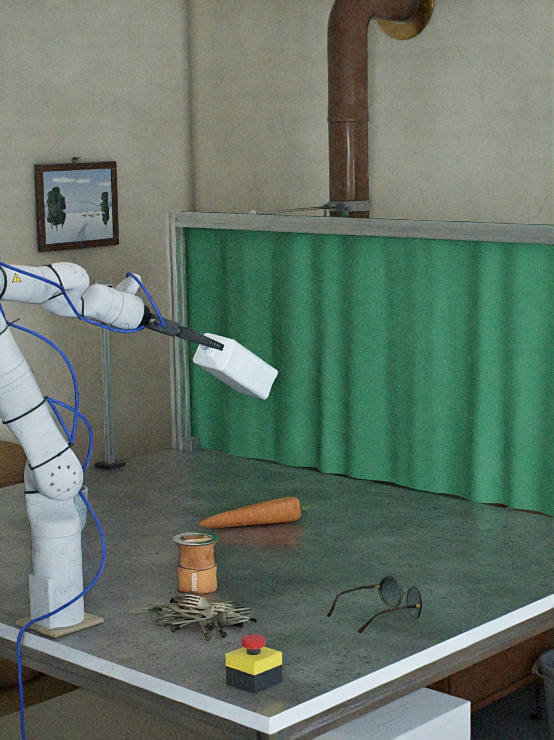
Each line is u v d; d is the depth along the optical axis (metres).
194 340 3.015
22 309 4.950
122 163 5.214
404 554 3.220
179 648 2.669
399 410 3.802
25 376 2.664
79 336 5.145
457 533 3.375
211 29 5.308
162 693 2.523
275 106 5.153
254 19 5.164
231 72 5.271
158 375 5.442
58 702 4.044
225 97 5.307
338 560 3.185
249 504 3.669
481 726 4.400
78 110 5.045
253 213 4.293
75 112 5.037
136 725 3.878
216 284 4.205
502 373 3.566
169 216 4.208
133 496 3.772
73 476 2.724
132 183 5.258
